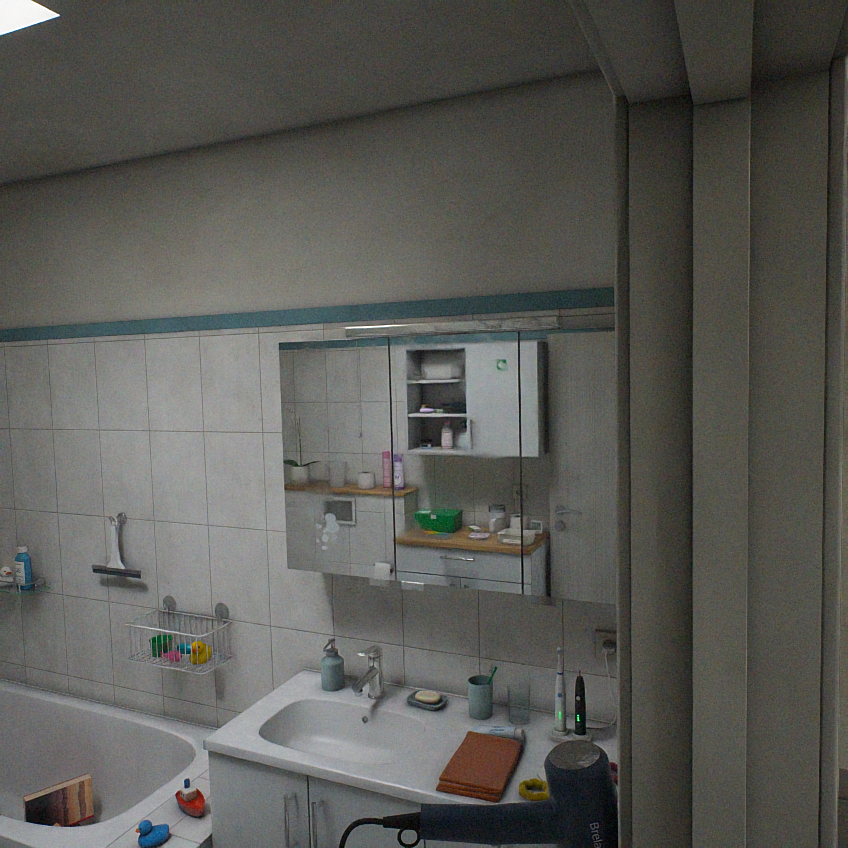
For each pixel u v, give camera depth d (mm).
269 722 2049
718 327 467
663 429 498
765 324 467
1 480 2937
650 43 398
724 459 472
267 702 2144
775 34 391
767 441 471
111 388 2645
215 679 2543
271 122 2195
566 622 1999
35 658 2932
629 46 401
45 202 2734
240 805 1914
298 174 2264
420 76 1879
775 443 469
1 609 2998
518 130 1966
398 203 2130
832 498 466
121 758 2666
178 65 1775
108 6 1484
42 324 2790
